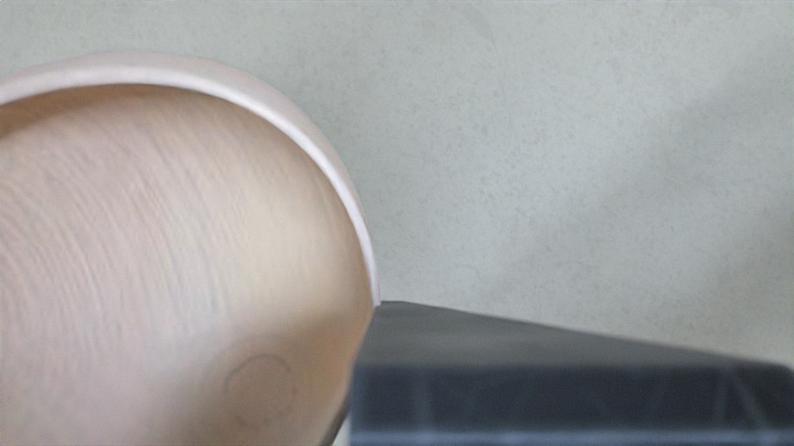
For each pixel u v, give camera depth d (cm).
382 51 35.1
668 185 34.3
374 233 34.4
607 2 35.1
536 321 33.9
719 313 33.7
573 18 35.1
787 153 34.3
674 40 34.8
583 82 34.8
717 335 33.6
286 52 35.3
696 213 34.1
